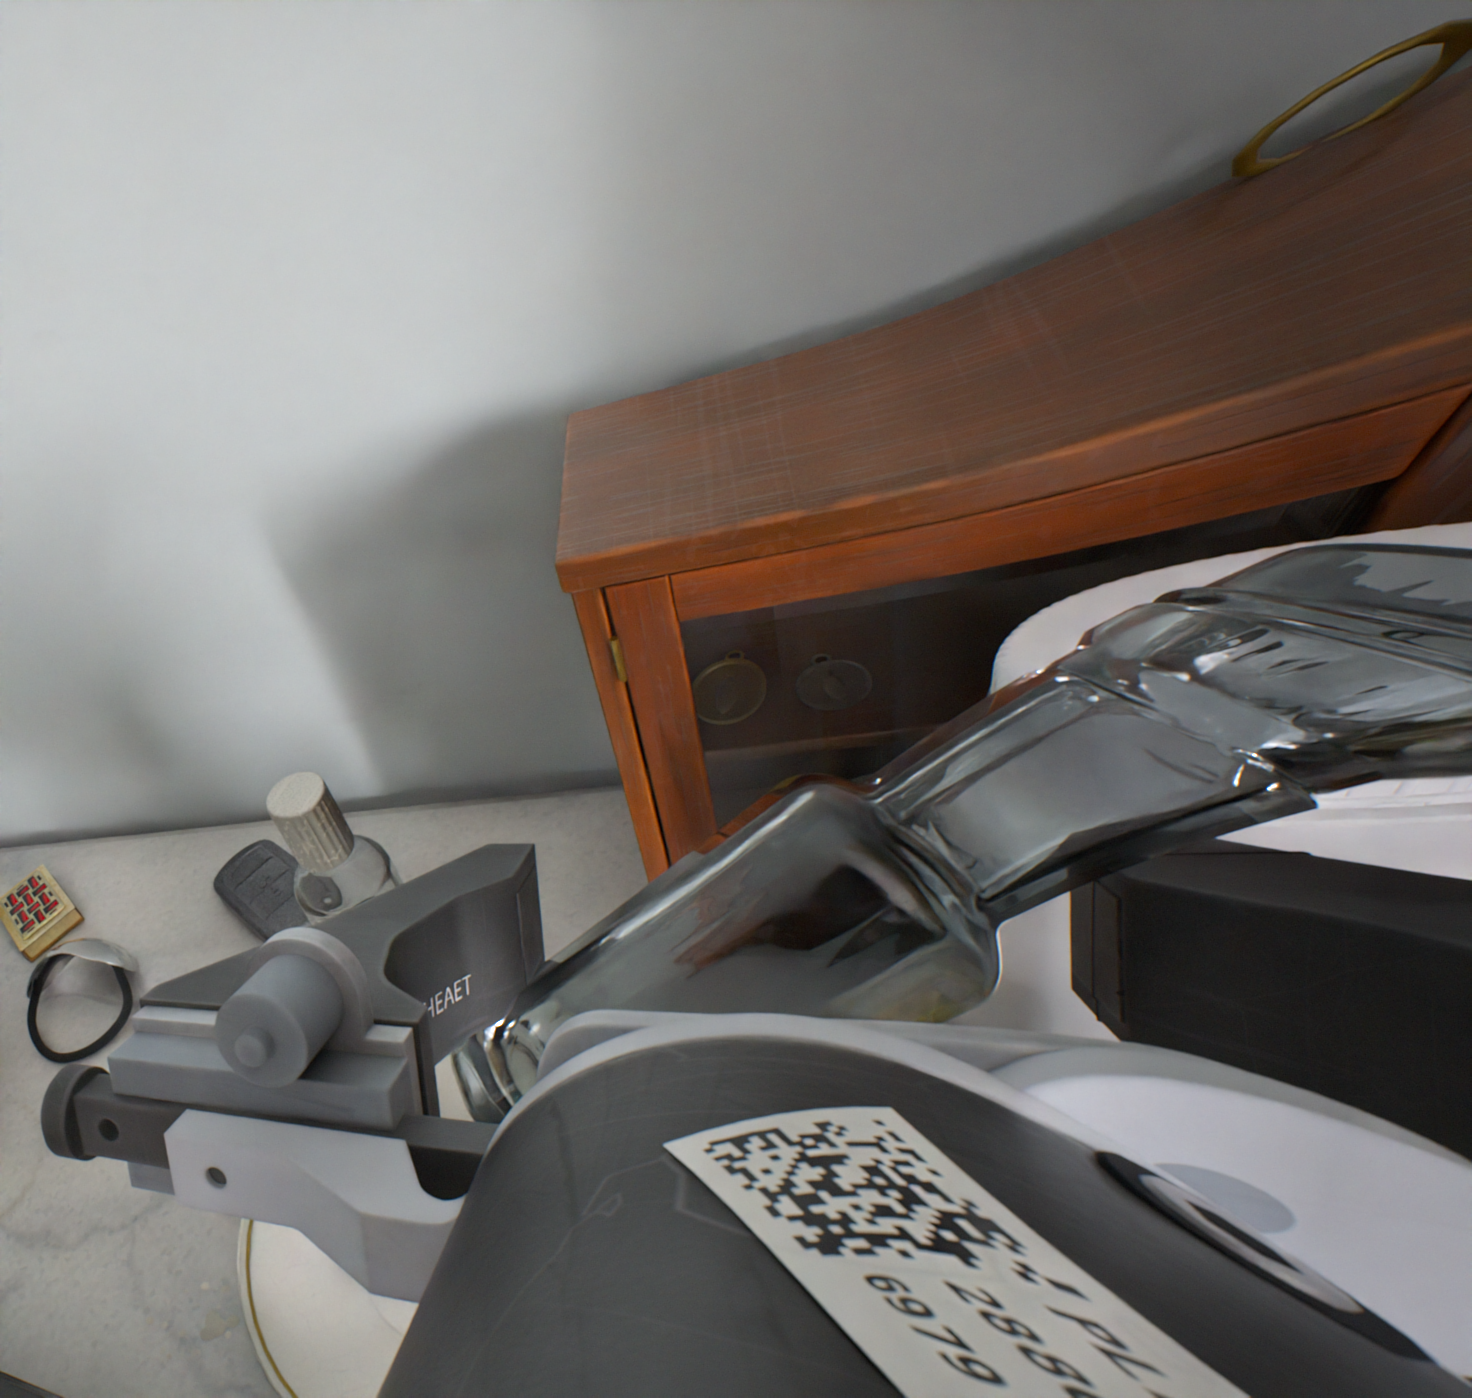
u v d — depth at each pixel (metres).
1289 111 0.250
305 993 0.119
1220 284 0.235
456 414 0.375
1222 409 0.213
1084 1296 0.055
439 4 0.284
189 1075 0.130
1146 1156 0.073
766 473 0.260
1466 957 0.114
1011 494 0.228
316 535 0.433
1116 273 0.252
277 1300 0.358
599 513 0.283
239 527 0.442
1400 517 0.227
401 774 0.528
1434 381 0.211
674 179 0.297
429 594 0.438
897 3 0.268
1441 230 0.223
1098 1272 0.057
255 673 0.504
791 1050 0.076
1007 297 0.264
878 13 0.269
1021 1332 0.051
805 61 0.275
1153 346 0.231
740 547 0.256
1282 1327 0.060
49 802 0.643
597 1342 0.053
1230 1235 0.066
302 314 0.364
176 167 0.338
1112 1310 0.054
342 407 0.386
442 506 0.405
